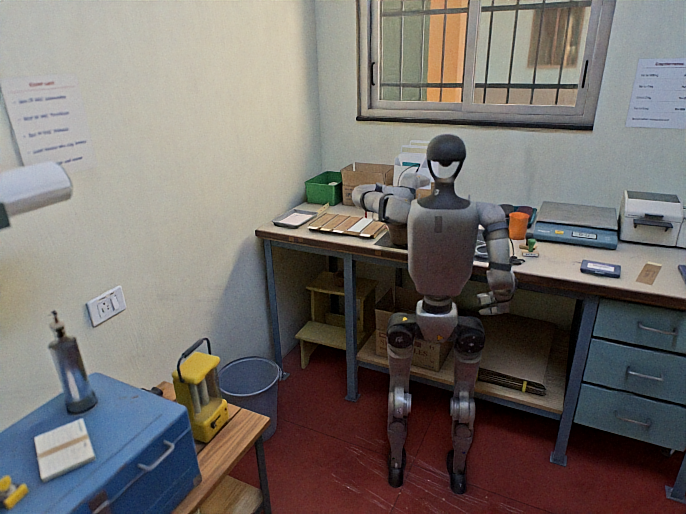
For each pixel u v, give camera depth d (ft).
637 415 5.605
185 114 5.583
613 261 5.659
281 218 7.296
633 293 5.005
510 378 6.407
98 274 4.861
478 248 6.112
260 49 6.644
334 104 8.215
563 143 6.891
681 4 5.762
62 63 4.197
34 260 4.246
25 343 4.290
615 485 5.971
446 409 7.285
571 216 6.451
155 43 5.048
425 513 5.687
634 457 6.360
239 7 6.128
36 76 4.004
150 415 4.027
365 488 6.029
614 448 6.508
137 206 5.168
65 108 4.269
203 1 5.561
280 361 7.927
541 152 7.065
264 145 7.079
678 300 4.841
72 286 4.620
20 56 3.882
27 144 4.024
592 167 6.844
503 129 7.175
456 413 5.519
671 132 6.283
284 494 5.980
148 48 4.979
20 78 3.894
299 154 8.009
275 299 7.441
